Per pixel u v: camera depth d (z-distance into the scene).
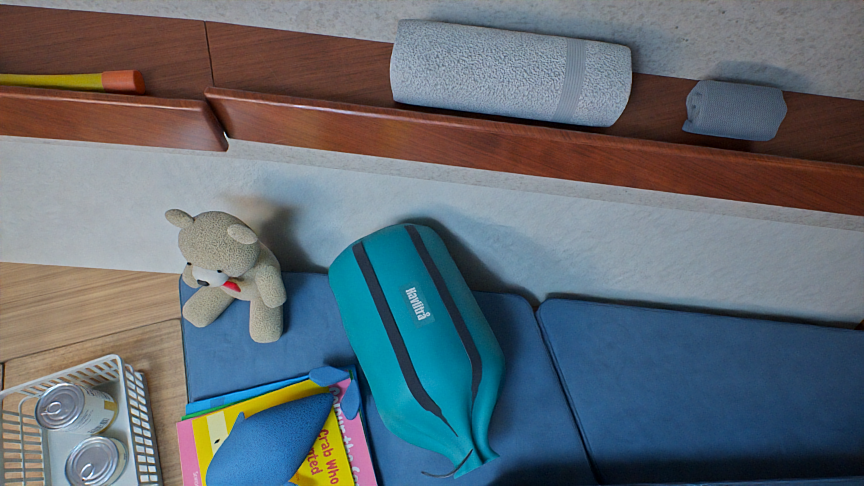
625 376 0.890
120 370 0.850
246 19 0.596
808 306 0.986
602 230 0.877
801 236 0.841
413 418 0.691
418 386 0.674
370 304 0.738
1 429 0.812
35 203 0.922
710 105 0.522
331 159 0.802
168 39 0.589
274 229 0.948
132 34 0.589
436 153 0.548
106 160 0.836
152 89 0.558
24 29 0.585
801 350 0.928
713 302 1.001
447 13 0.567
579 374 0.891
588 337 0.918
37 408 0.819
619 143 0.503
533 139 0.508
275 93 0.564
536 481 0.816
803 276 0.923
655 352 0.911
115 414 0.912
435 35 0.501
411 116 0.504
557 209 0.846
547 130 0.504
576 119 0.531
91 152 0.823
